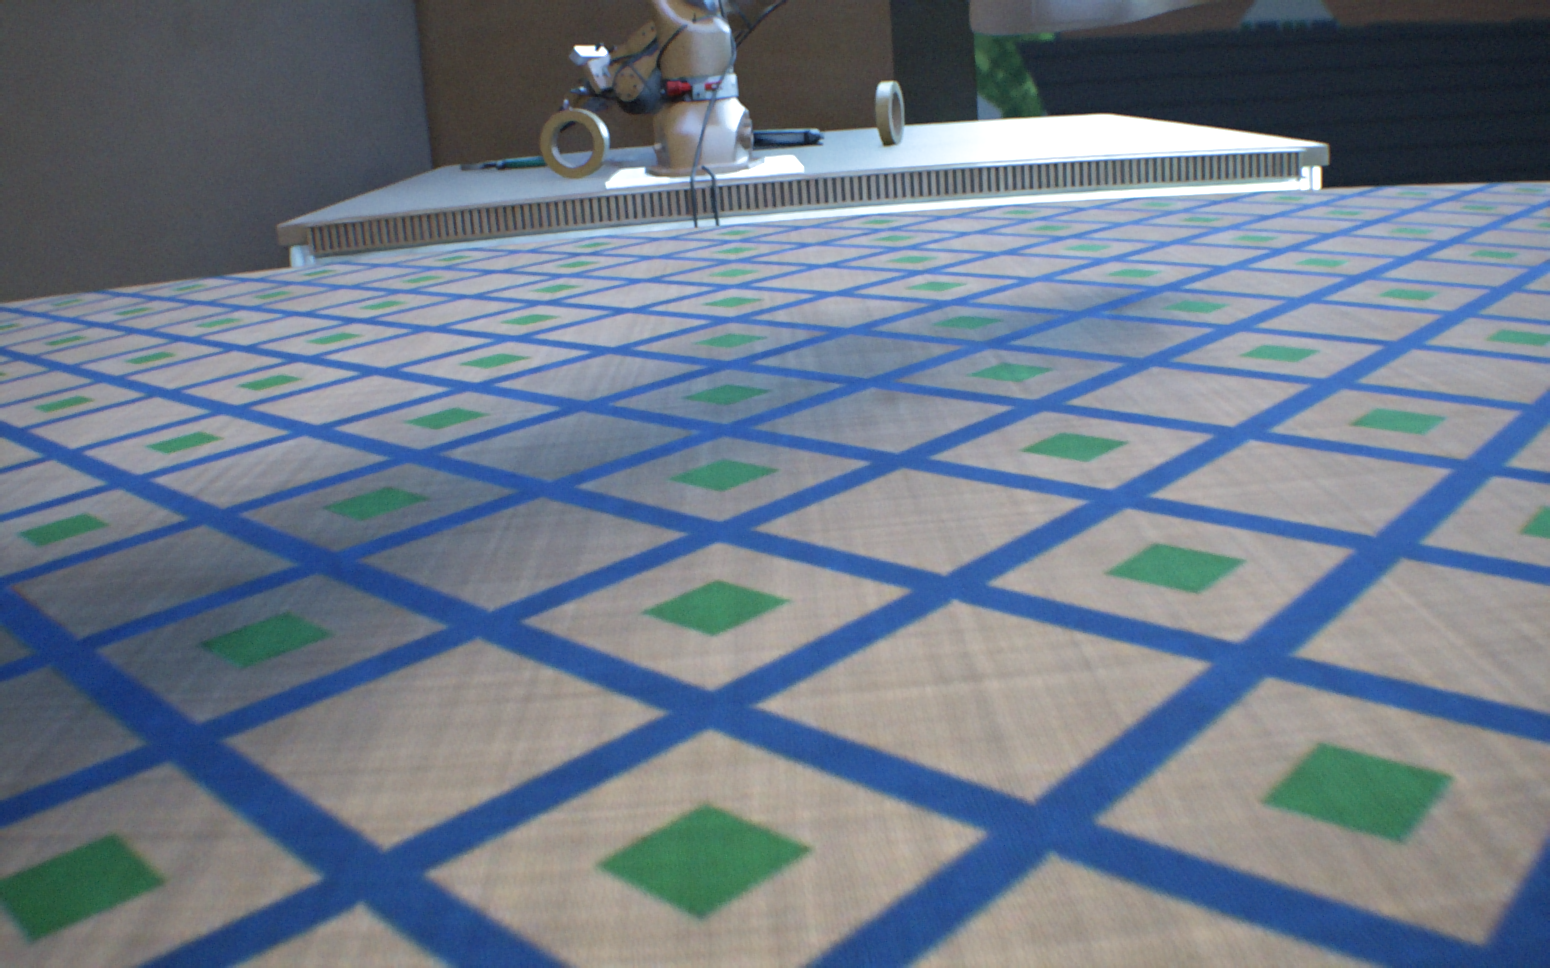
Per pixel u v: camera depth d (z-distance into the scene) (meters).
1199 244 0.564
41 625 0.230
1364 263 0.496
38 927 0.139
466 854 0.151
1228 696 0.174
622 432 0.329
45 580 0.254
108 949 0.135
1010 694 0.181
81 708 0.195
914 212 0.744
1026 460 0.282
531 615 0.220
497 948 0.134
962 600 0.213
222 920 0.140
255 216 2.278
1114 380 0.343
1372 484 0.251
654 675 0.195
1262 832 0.143
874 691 0.185
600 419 0.343
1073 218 0.674
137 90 1.833
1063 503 0.254
